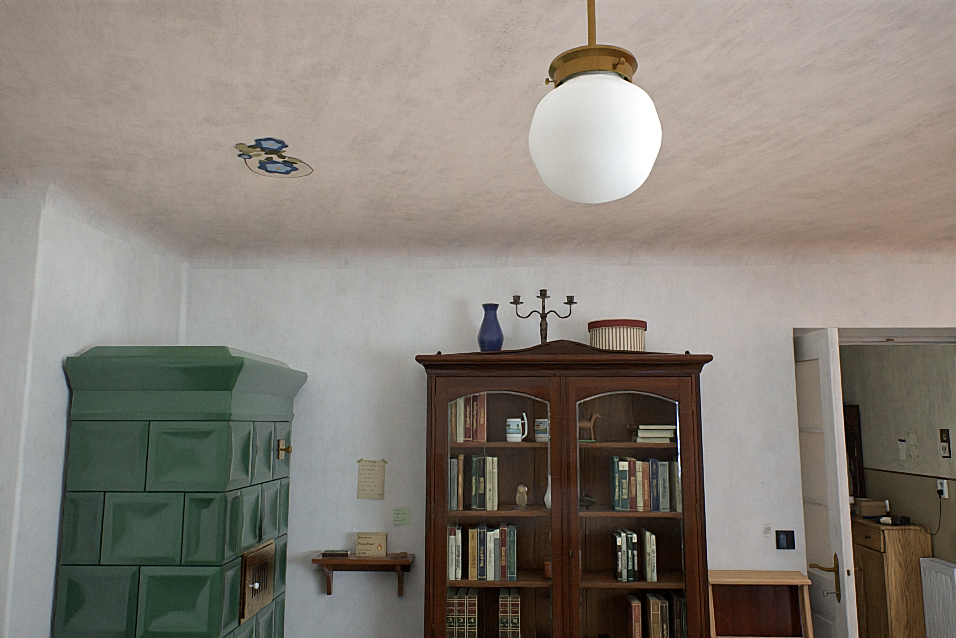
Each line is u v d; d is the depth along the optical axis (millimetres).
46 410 2415
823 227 3025
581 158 995
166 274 3267
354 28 1504
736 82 1741
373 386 3340
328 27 1501
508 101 1842
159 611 2418
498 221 2945
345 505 3269
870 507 5538
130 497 2466
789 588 3124
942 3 1415
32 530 2340
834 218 2894
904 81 1736
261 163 2283
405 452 3293
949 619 4622
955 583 4561
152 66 1667
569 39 1543
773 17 1461
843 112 1908
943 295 3312
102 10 1439
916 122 1971
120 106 1879
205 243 3314
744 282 3351
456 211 2807
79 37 1541
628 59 1048
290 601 3218
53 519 2449
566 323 3351
